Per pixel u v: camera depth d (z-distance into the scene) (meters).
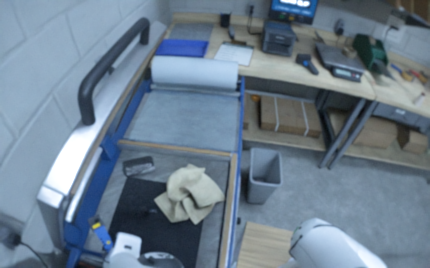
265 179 1.843
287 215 1.687
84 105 0.283
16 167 0.542
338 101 2.116
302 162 1.980
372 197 1.748
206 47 1.336
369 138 1.752
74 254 0.695
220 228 0.794
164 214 0.821
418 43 1.325
